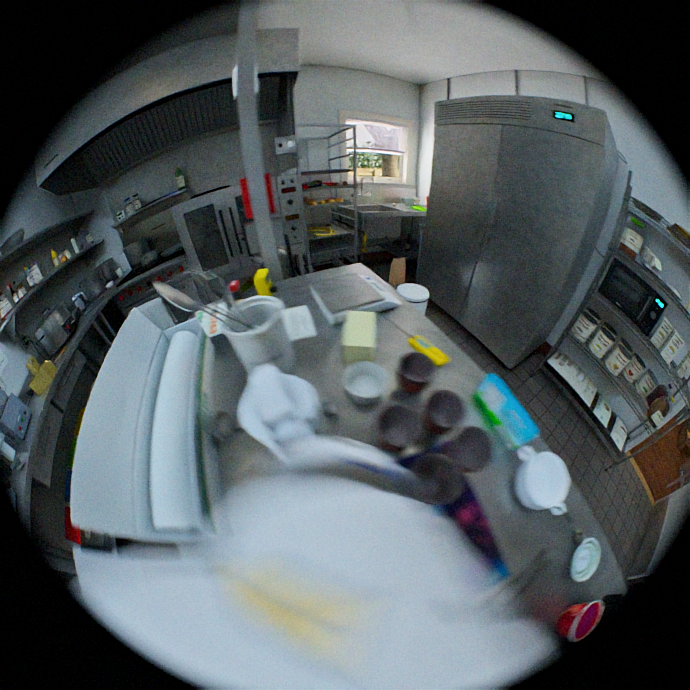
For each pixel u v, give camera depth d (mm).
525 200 808
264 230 658
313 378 459
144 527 140
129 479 168
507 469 294
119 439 189
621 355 679
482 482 286
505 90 607
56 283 593
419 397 420
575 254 676
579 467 850
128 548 459
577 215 562
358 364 431
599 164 279
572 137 310
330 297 594
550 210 698
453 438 285
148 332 368
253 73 225
